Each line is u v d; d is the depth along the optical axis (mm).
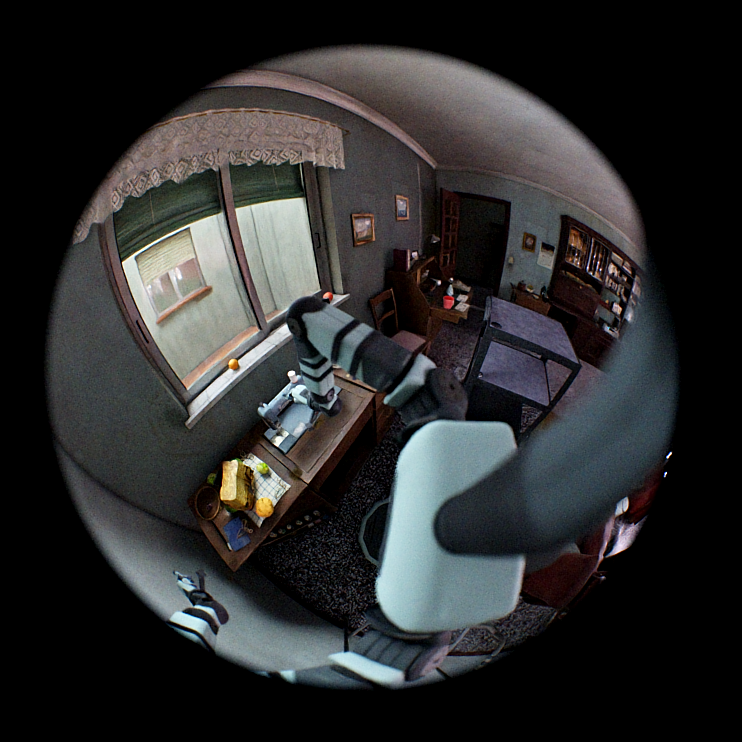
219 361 810
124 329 304
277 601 501
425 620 64
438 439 217
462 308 1704
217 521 530
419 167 1586
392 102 448
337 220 1015
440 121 624
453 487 170
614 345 1356
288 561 881
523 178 1265
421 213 2075
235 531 514
